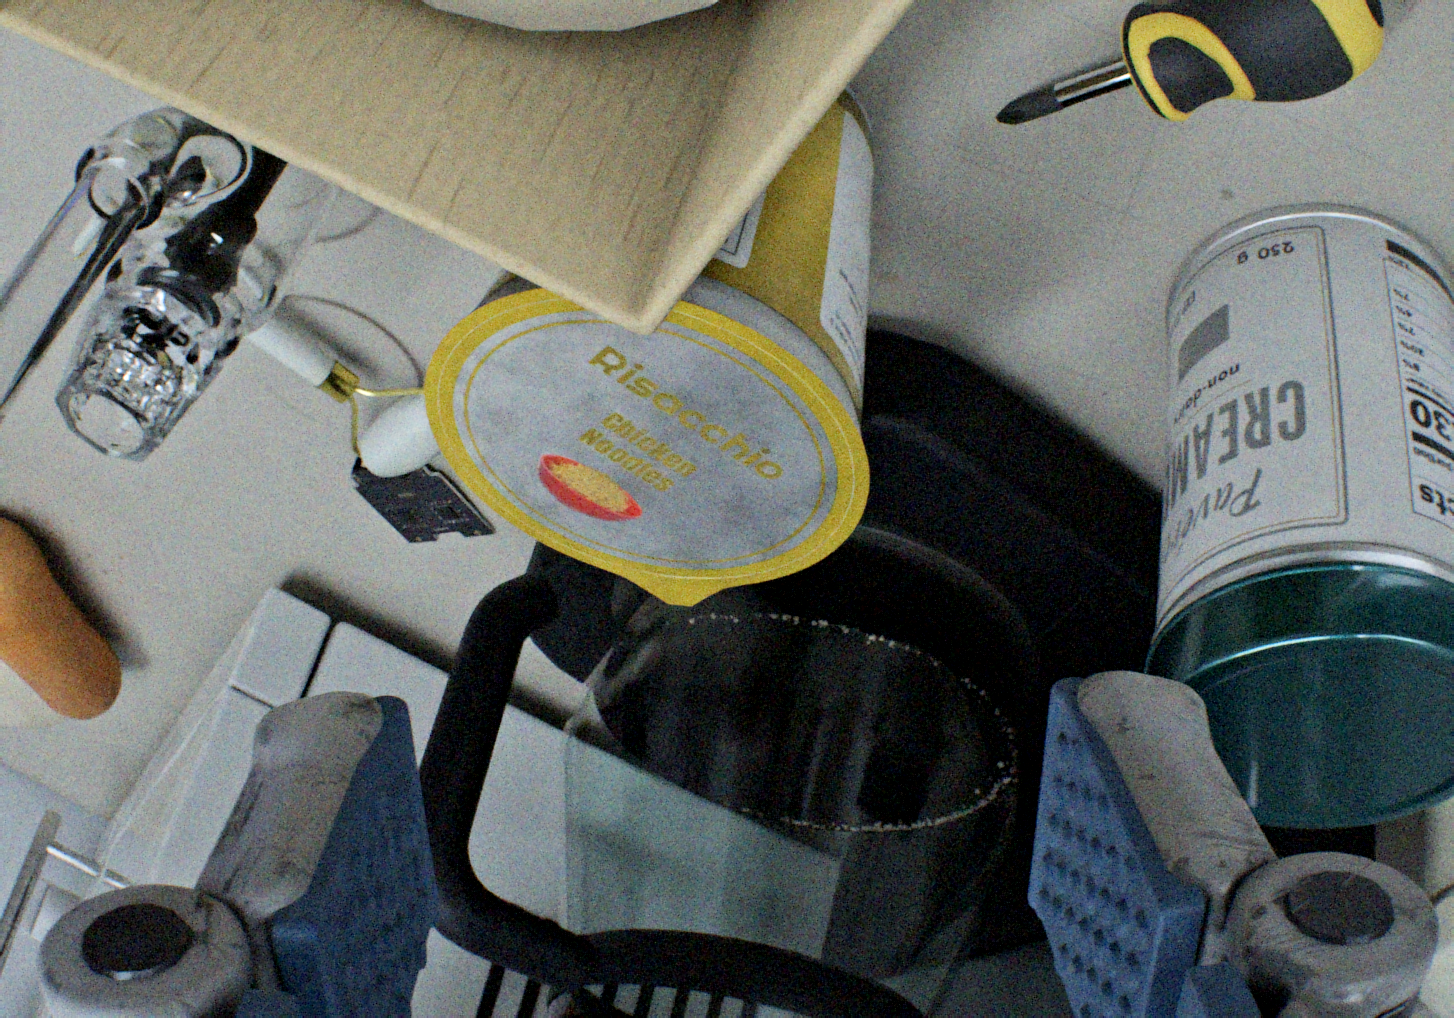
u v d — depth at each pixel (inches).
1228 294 13.34
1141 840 4.10
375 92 9.82
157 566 24.36
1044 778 5.07
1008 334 15.79
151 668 27.86
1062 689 4.94
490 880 22.37
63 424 21.50
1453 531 11.07
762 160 8.57
